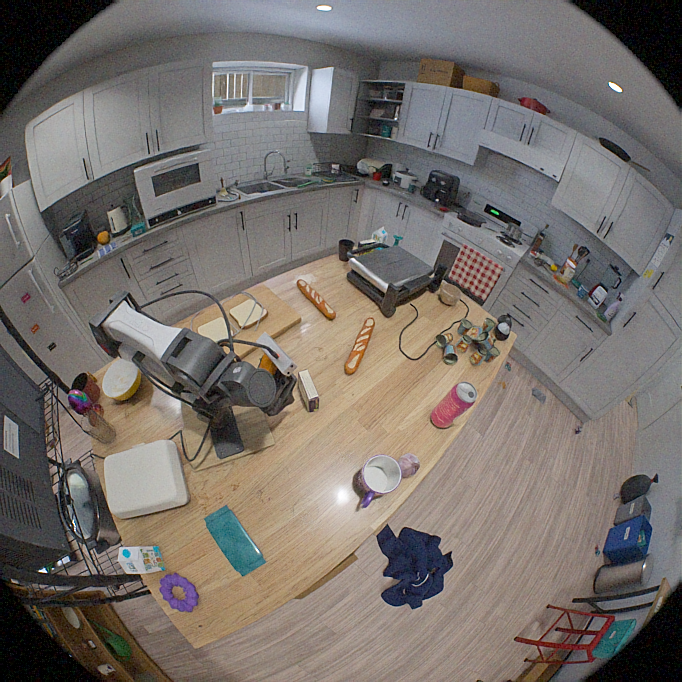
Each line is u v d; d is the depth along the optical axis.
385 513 0.469
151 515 0.375
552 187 1.384
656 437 1.082
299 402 0.629
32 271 0.585
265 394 0.343
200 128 1.136
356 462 0.543
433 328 0.868
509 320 0.874
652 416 1.358
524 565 0.904
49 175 0.496
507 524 1.121
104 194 1.087
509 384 1.875
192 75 0.763
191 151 1.243
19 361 0.663
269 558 0.378
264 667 0.471
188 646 0.444
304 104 1.697
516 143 1.165
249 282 2.272
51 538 0.127
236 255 1.913
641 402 1.726
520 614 0.647
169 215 1.287
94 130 0.571
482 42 0.584
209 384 0.321
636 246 0.846
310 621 0.740
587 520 1.017
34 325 0.718
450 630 0.676
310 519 0.447
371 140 2.471
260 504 0.454
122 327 0.305
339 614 0.784
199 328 0.705
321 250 2.595
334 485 0.503
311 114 1.780
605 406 1.348
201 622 0.236
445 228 1.930
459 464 1.408
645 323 0.873
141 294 1.455
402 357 0.764
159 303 1.630
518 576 0.858
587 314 1.270
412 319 0.885
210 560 0.348
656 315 0.767
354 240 2.958
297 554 0.393
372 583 0.919
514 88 1.015
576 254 1.513
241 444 0.516
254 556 0.369
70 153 0.538
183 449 0.454
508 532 1.083
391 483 0.478
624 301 1.092
